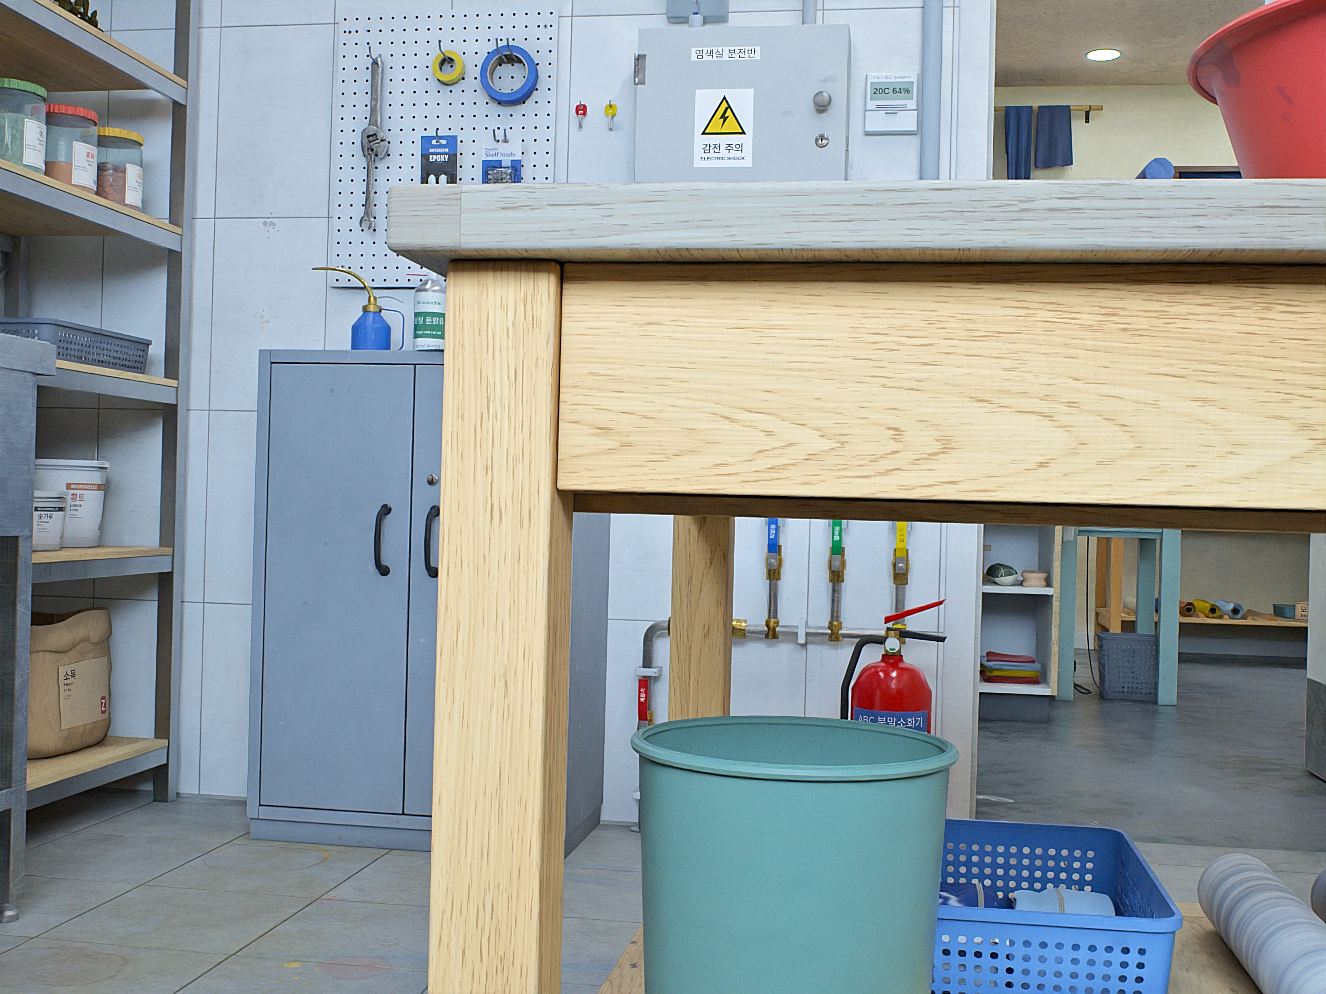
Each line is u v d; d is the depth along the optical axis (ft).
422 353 8.685
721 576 5.073
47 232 9.832
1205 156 22.618
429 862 8.435
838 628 9.177
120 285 10.167
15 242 10.028
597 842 9.049
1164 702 16.263
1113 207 2.286
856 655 8.664
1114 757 12.693
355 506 8.745
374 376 8.731
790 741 3.431
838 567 9.105
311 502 8.790
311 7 9.954
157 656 9.841
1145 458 2.387
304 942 6.864
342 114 9.837
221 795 10.023
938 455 2.440
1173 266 2.382
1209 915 4.500
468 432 2.535
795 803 2.791
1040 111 22.661
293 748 8.799
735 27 9.092
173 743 9.876
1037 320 2.416
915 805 2.877
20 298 10.035
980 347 2.430
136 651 10.131
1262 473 2.357
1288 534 22.391
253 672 8.843
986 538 16.398
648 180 9.174
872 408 2.458
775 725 3.434
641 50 9.186
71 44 8.518
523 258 2.520
